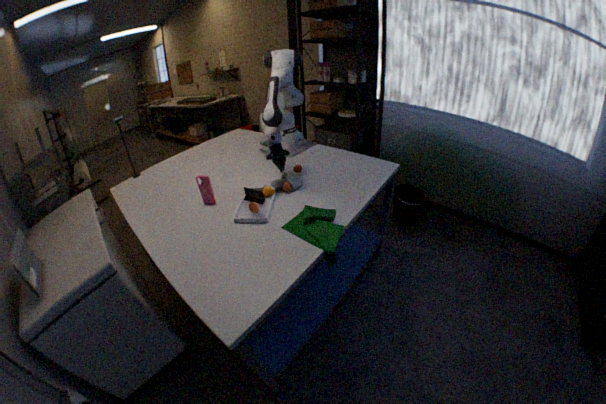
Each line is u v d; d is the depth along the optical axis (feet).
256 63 10.029
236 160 4.923
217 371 3.530
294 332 3.592
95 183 10.568
